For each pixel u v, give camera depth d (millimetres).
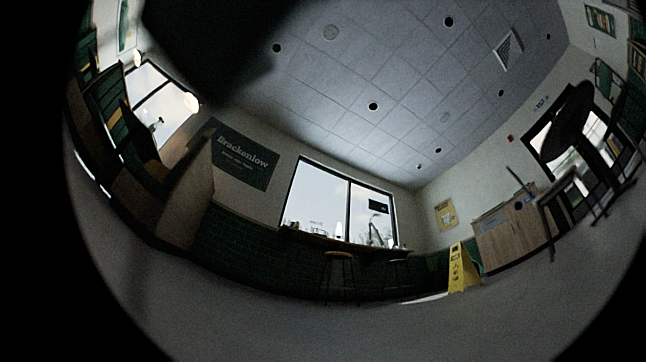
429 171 4021
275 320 333
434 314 485
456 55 2339
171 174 148
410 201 4225
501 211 1972
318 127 3173
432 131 3257
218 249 1238
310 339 228
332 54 2373
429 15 2000
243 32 192
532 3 1519
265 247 1669
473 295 660
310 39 2220
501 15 1823
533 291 200
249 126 2783
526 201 1677
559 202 1395
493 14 1844
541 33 1815
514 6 1666
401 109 2955
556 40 1788
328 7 1951
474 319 244
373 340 255
